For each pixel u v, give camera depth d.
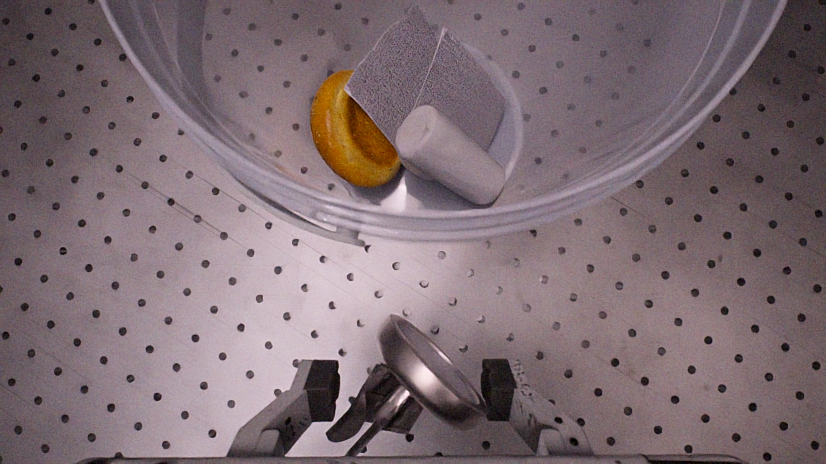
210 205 0.273
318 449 0.259
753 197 0.268
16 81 0.283
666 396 0.258
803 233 0.265
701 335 0.261
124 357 0.266
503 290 0.266
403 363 0.118
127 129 0.279
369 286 0.267
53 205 0.276
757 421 0.256
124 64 0.283
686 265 0.265
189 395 0.263
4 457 0.262
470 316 0.265
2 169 0.278
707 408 0.257
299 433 0.130
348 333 0.265
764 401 0.257
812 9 0.278
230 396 0.263
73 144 0.279
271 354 0.265
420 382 0.114
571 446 0.108
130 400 0.264
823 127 0.271
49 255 0.273
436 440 0.259
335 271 0.268
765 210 0.267
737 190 0.268
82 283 0.271
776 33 0.277
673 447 0.256
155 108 0.280
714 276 0.264
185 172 0.276
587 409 0.259
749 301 0.262
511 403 0.133
